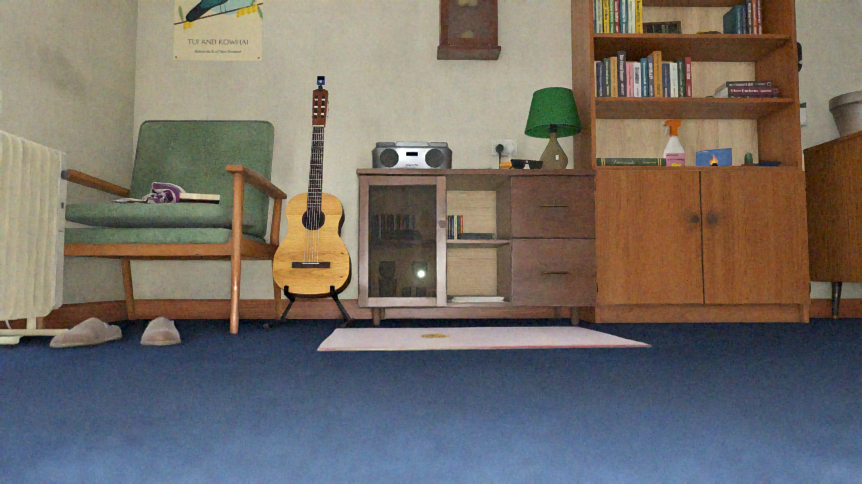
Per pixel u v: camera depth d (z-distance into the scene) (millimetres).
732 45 2626
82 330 1644
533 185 2337
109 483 545
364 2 2838
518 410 842
